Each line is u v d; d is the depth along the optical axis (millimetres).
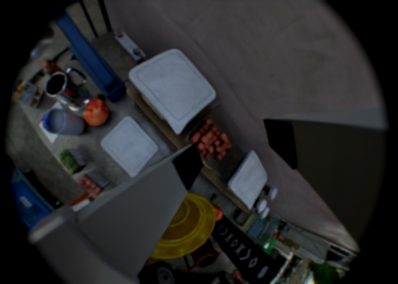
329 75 100
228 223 456
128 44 285
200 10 170
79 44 118
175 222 413
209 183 490
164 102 208
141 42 433
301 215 574
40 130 176
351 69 64
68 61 201
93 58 157
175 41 314
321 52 87
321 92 132
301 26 83
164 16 229
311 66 117
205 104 249
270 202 929
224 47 233
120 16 302
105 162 306
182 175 53
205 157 323
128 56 315
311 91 149
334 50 69
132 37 421
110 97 268
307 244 1925
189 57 349
